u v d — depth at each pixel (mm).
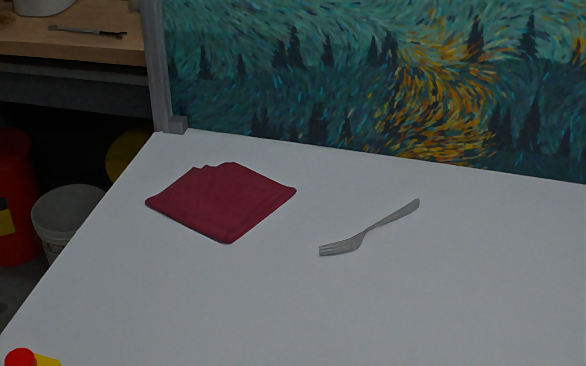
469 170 1283
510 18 1117
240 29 1257
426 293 1034
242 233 1142
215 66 1314
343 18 1196
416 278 1060
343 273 1071
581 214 1176
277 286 1050
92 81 1624
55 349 945
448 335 966
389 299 1025
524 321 982
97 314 1001
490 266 1077
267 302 1023
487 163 1278
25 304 1014
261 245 1124
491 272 1067
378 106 1273
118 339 963
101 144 2542
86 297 1029
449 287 1043
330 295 1034
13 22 1667
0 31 1625
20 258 2286
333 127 1321
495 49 1154
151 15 1252
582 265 1073
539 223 1159
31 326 978
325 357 939
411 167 1292
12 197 2157
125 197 1226
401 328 979
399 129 1287
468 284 1047
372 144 1320
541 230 1144
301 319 996
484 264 1081
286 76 1287
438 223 1163
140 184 1257
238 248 1118
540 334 961
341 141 1334
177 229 1156
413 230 1150
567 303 1008
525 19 1110
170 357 939
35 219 2149
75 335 967
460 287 1042
